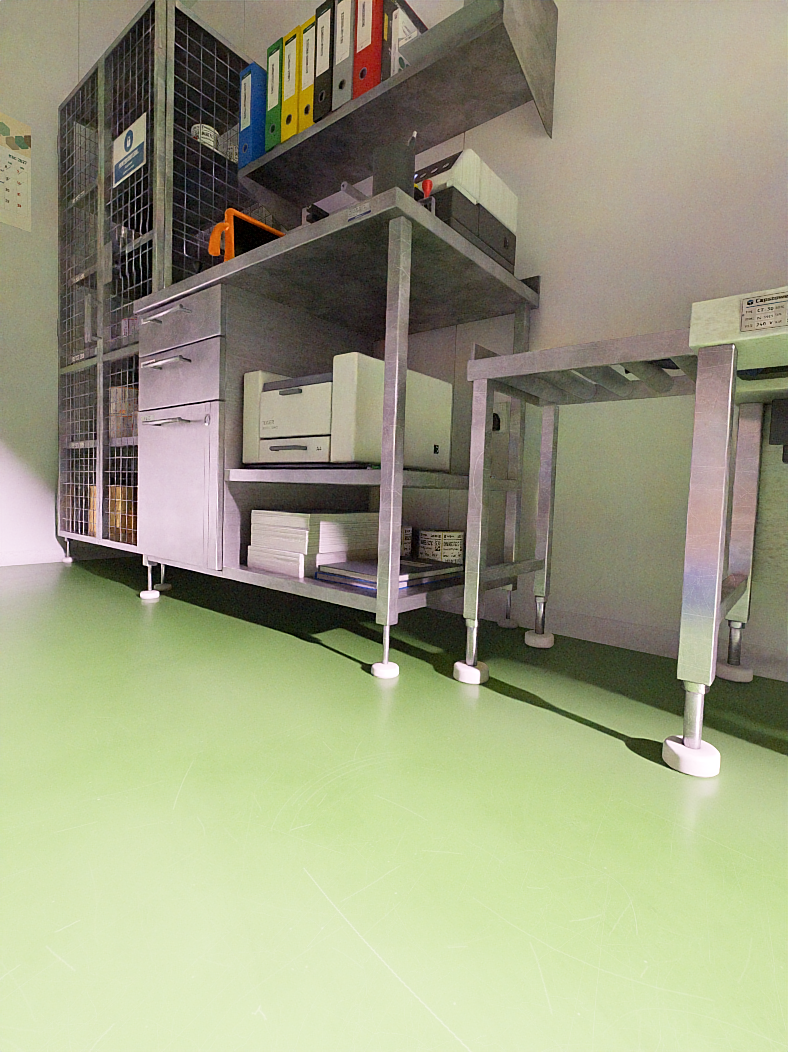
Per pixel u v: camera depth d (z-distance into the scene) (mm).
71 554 2326
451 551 1401
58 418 2208
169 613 1429
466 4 1162
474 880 482
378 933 421
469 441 1571
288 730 766
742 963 405
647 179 1247
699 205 1180
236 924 424
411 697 906
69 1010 351
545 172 1405
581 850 528
